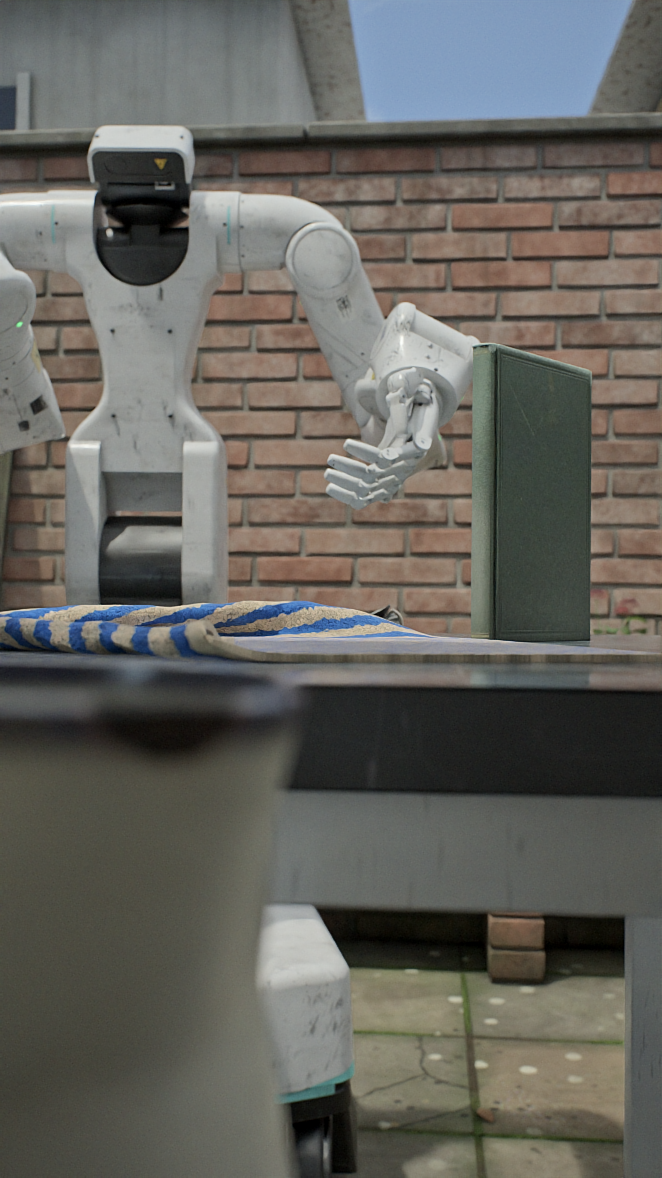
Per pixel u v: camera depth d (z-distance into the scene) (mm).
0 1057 122
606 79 4775
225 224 1431
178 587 1453
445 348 1124
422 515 2739
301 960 1372
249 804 130
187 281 1439
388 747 331
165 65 4707
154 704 119
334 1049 1351
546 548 831
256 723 124
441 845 339
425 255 2747
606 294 2710
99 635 499
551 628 835
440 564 2734
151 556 1453
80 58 4738
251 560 2774
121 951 125
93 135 2797
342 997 1362
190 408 1466
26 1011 122
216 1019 144
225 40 4687
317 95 6186
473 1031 2161
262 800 132
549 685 334
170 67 4705
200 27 4697
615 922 2684
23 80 4726
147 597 1458
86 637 508
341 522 2757
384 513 2747
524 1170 1625
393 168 2759
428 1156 1666
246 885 139
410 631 738
